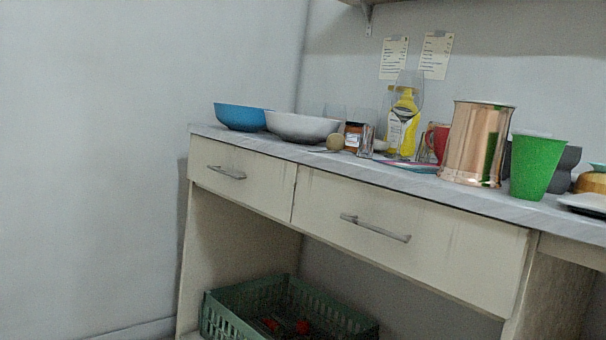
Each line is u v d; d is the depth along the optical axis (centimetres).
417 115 119.4
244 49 163.6
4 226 122.0
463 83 131.4
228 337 140.0
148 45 138.6
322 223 95.5
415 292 145.1
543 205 66.9
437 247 75.2
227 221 154.9
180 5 142.9
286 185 104.2
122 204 144.3
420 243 77.6
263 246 169.9
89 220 138.0
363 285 161.4
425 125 141.1
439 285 75.0
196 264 149.8
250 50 165.6
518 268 65.4
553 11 113.0
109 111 134.8
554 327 86.8
